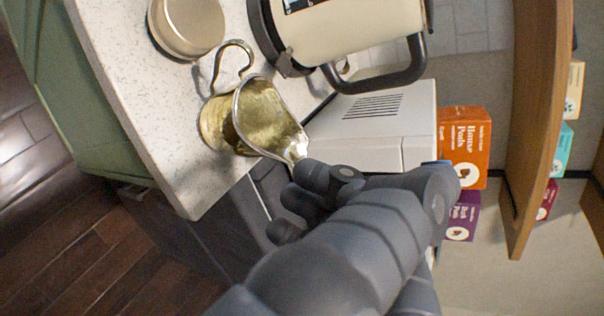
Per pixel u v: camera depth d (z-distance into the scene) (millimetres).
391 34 268
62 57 276
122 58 165
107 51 154
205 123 209
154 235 852
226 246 481
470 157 412
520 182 470
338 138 382
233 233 420
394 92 499
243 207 359
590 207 463
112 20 154
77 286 692
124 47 165
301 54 314
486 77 530
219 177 256
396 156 313
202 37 187
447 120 413
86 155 480
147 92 186
